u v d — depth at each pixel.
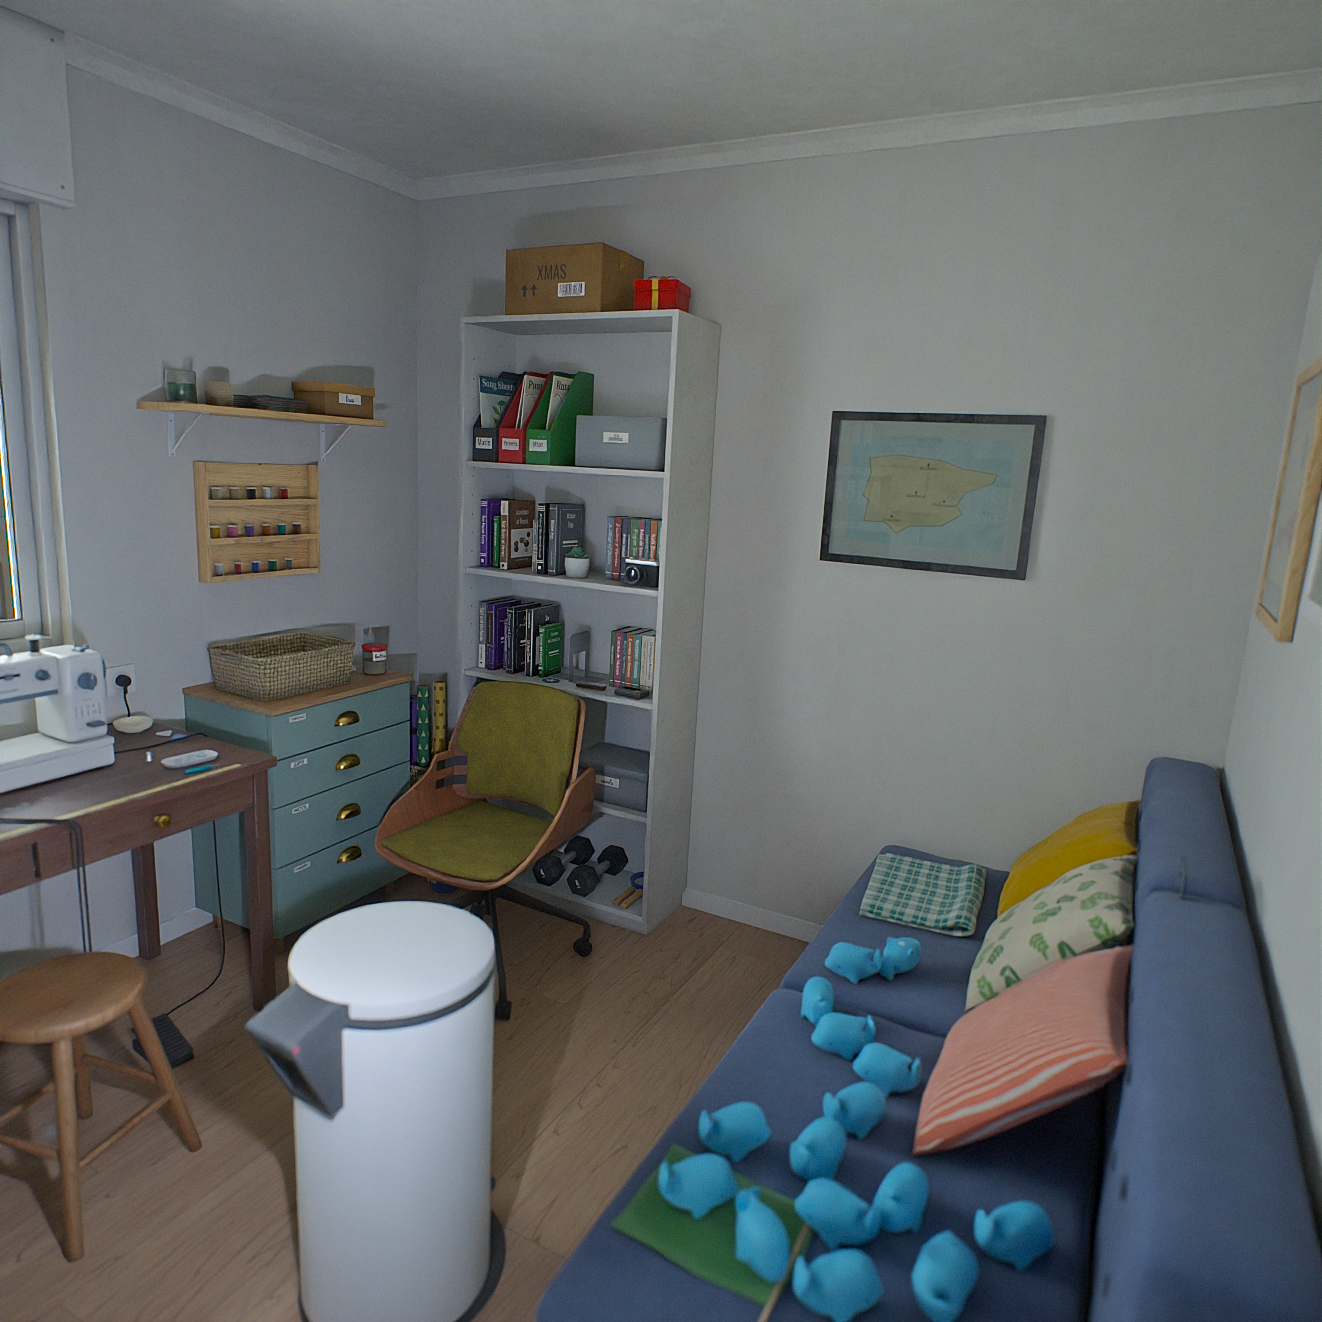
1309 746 1.399
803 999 1.911
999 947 1.988
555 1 1.963
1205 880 1.674
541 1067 2.377
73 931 2.616
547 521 3.058
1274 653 1.879
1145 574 2.450
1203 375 2.320
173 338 2.632
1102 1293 1.099
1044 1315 1.255
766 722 3.040
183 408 2.477
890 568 2.768
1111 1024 1.444
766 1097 1.671
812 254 2.733
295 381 3.020
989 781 2.728
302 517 3.112
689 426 2.802
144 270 2.531
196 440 2.739
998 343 2.532
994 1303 1.270
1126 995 1.568
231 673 2.750
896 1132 1.595
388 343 3.353
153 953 2.780
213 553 2.833
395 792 3.150
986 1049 1.555
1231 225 2.244
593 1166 2.052
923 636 2.753
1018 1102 1.450
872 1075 1.690
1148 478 2.412
